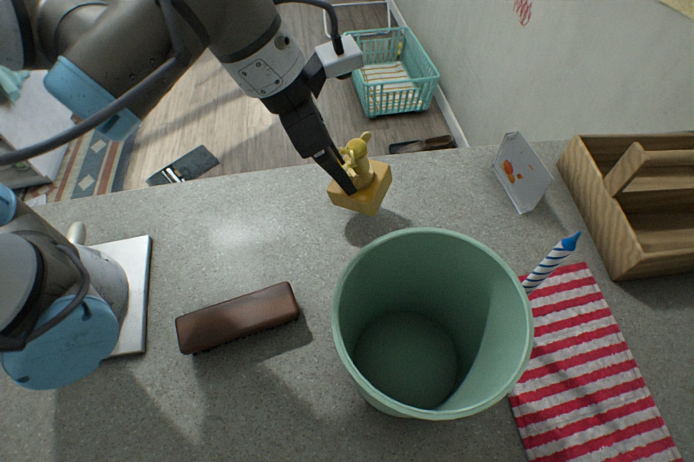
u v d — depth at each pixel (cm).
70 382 27.4
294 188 55.9
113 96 20.0
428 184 56.2
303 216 53.1
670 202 50.6
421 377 40.6
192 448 36.7
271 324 41.2
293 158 183.7
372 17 264.0
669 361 40.8
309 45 241.9
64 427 37.2
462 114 178.8
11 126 147.5
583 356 41.3
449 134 192.9
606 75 84.7
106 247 49.0
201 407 39.1
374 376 40.8
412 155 59.5
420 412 23.4
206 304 45.8
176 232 51.7
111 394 39.4
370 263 32.0
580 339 42.4
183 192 55.7
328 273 48.2
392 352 42.2
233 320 40.9
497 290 31.0
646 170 57.2
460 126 183.8
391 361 41.7
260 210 53.7
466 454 36.4
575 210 53.6
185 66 21.2
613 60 81.5
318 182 56.5
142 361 41.7
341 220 52.7
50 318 23.4
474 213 53.3
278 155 184.9
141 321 43.3
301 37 248.1
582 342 42.2
